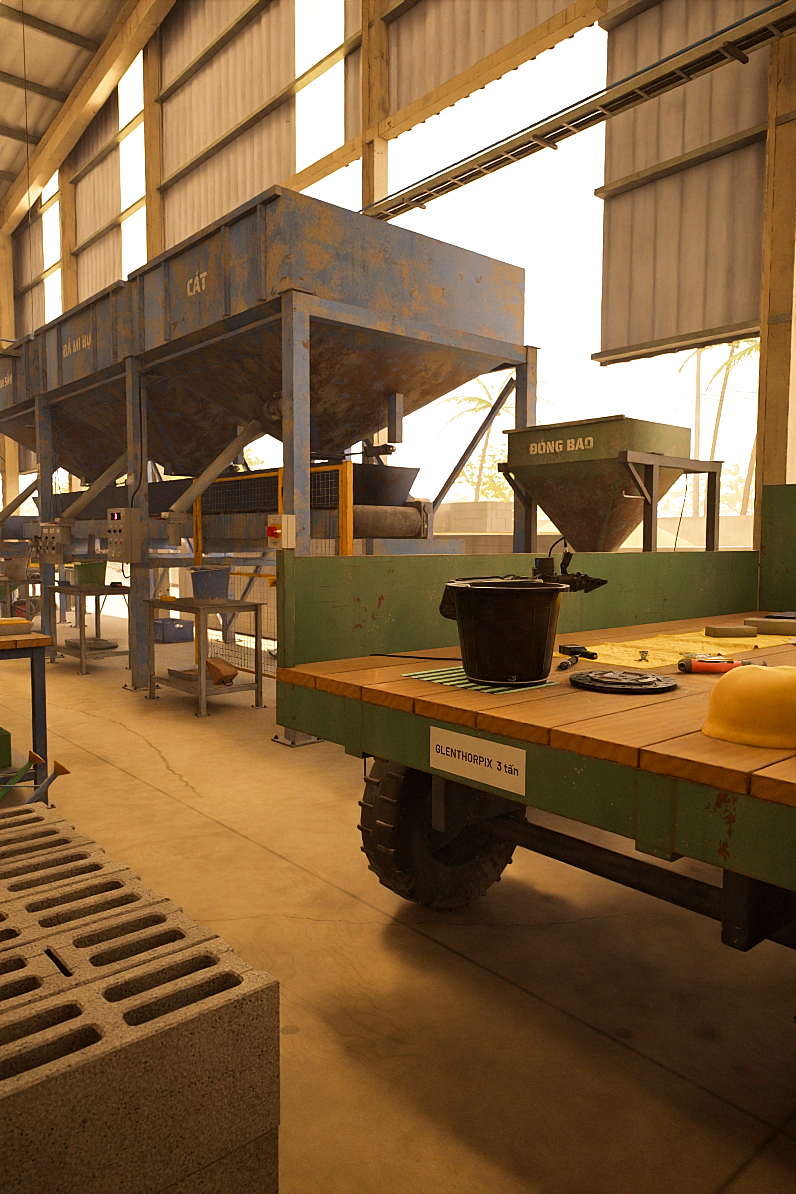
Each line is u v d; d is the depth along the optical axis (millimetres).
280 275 4906
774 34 4956
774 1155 1669
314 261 5028
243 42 10090
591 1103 1817
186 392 7245
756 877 1374
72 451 9299
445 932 2600
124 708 6018
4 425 9784
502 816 2607
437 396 6356
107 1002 972
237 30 10076
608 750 1588
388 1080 1891
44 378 8147
